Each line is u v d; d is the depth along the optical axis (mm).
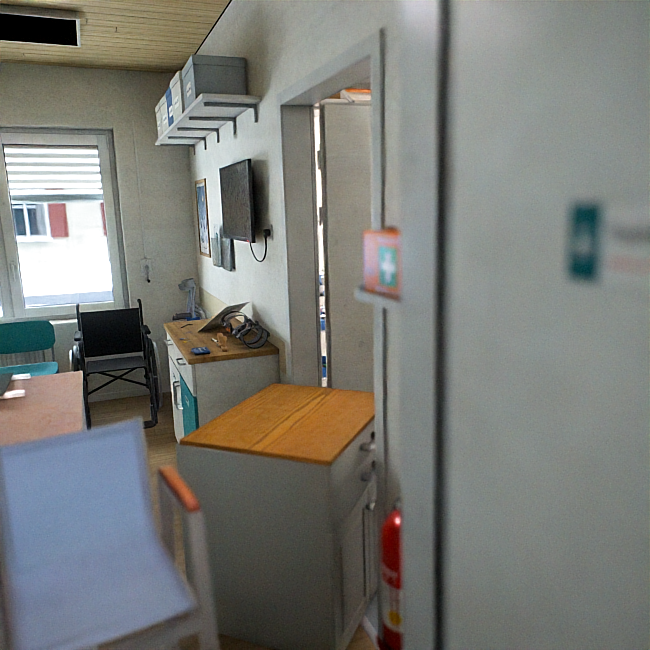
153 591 1475
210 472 2216
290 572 2164
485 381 987
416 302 1202
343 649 2219
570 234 776
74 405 2448
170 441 4304
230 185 3490
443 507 1206
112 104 4920
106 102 4901
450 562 1153
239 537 2222
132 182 5075
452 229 1034
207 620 1445
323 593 2126
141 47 4236
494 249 931
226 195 3616
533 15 808
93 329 4698
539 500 890
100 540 1649
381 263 1611
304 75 2416
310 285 2916
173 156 5158
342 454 2118
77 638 1328
